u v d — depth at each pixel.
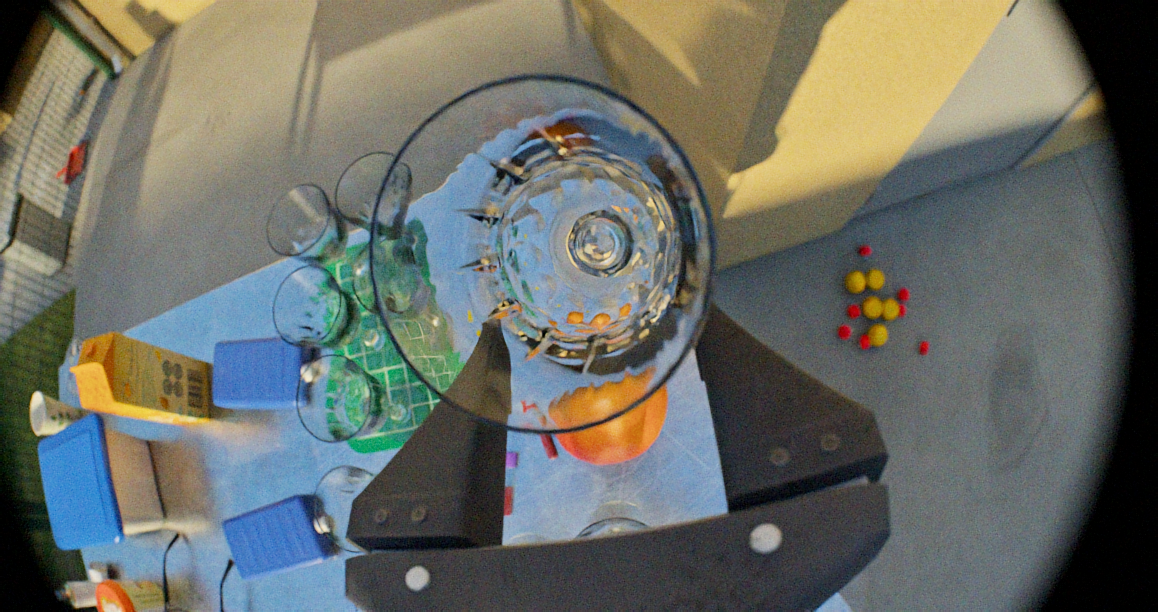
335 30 1.966
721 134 0.880
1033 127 1.088
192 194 1.833
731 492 0.103
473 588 0.098
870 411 0.102
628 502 0.556
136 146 2.012
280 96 1.898
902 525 1.194
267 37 2.041
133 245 1.824
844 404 0.106
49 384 1.720
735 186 0.955
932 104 0.793
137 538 0.602
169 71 2.140
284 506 0.563
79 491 0.494
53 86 2.580
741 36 0.646
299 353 0.619
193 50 2.148
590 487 0.566
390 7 1.955
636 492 0.558
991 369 1.266
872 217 1.462
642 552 0.093
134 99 2.146
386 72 1.840
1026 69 0.732
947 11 0.515
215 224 1.765
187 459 0.630
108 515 0.481
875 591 1.149
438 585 0.100
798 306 1.422
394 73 1.833
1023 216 1.376
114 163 2.019
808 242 1.468
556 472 0.575
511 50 1.790
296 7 2.074
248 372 0.617
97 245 1.879
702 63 0.837
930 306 1.359
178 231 1.792
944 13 0.520
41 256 1.706
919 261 1.401
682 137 1.126
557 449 0.582
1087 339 1.198
